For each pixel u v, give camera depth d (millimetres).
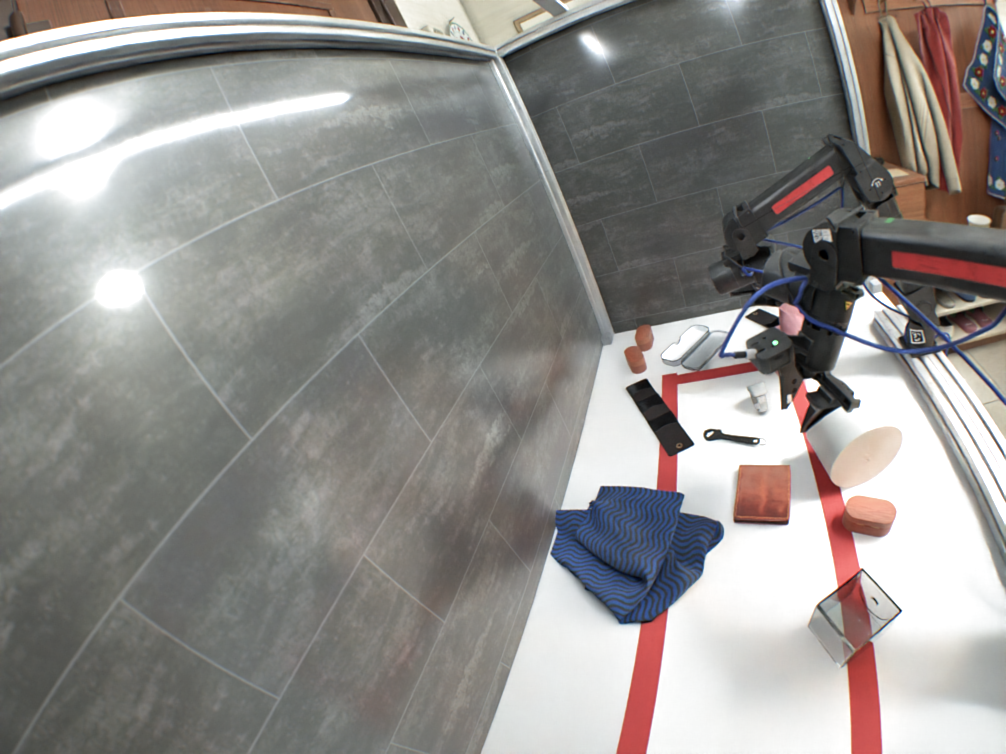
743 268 619
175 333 234
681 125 809
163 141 224
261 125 310
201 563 218
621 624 506
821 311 375
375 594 348
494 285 666
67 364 162
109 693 127
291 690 241
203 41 229
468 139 672
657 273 1054
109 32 151
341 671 288
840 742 240
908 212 1030
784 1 551
